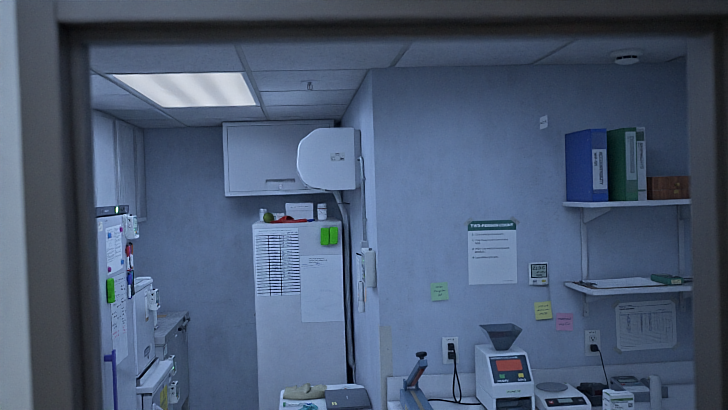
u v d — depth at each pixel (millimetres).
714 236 1021
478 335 3118
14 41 894
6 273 898
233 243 5443
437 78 3084
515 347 2965
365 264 3143
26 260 888
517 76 3114
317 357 4580
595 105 3147
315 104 4247
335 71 3109
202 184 5415
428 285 3095
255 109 4391
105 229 3238
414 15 926
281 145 5066
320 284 4574
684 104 3183
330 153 3648
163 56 2652
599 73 3146
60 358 894
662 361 3193
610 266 3165
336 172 3652
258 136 5051
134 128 5064
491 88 3105
